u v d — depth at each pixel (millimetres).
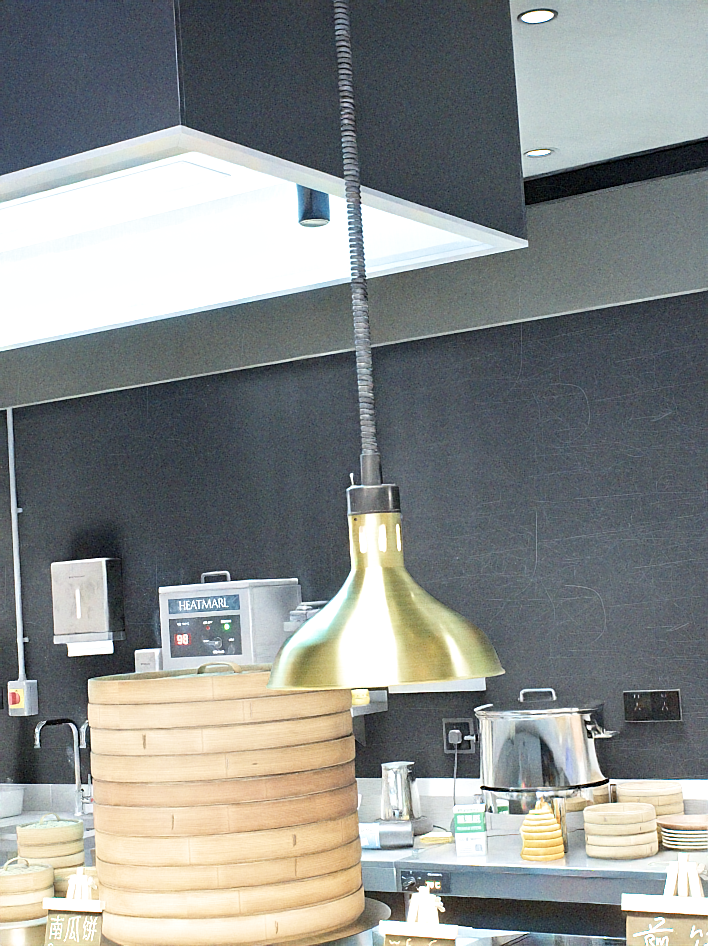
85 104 2467
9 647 6208
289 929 2913
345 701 3096
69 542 6052
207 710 2915
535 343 4991
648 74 4055
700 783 4634
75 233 3929
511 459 5024
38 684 6116
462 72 3119
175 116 2366
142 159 2524
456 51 3107
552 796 4460
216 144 2429
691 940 1999
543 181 4994
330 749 3021
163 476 5807
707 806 4586
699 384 4690
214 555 5665
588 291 4847
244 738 2920
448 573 5137
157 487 5821
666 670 4718
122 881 2967
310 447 5451
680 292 4689
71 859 3584
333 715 3045
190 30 2402
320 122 2677
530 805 4468
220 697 2920
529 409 4995
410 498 5225
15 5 2558
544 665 4938
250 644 5134
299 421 5480
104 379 5920
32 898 3288
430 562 5175
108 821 3005
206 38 2434
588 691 4854
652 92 4205
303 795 2964
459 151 3077
